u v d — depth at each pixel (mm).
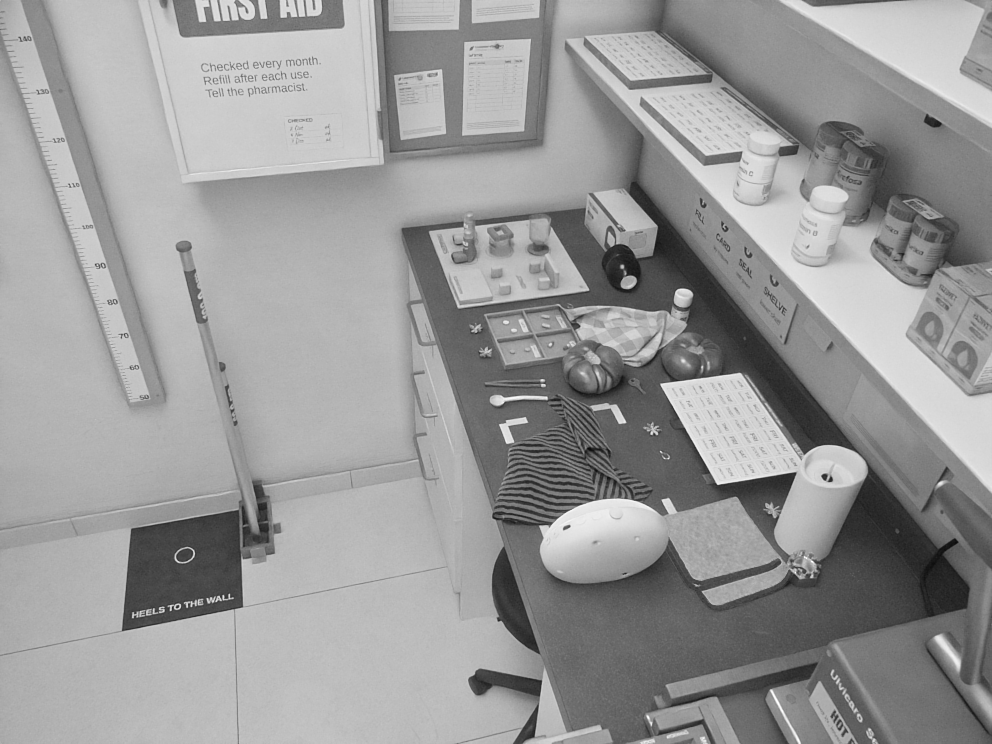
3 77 1577
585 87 1895
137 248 1869
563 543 1145
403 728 1974
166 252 1893
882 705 783
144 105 1675
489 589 2137
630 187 2098
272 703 2013
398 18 1678
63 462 2206
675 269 1896
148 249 1877
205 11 1423
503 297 1780
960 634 844
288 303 2065
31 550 2340
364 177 1899
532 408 1526
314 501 2503
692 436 1407
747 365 1637
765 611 1206
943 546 1181
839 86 1295
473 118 1857
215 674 2067
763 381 1601
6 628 2150
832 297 1055
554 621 1185
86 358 2019
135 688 2034
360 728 1971
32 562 2309
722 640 1168
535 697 2042
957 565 1196
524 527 1313
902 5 1015
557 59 1835
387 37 1697
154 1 1393
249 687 2043
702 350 1580
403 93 1780
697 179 1299
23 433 2113
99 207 1762
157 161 1754
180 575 2282
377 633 2166
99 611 2196
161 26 1420
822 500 1189
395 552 2366
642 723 1073
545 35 1774
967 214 1087
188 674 2066
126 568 2302
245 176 1627
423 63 1750
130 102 1664
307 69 1529
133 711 1989
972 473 830
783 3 1019
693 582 1231
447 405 1776
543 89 1852
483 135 1892
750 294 1631
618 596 1219
